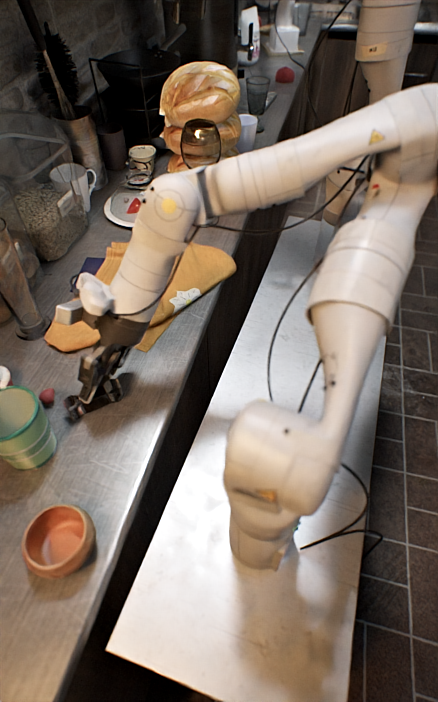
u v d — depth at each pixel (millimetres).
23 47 1032
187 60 1440
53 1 1104
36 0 1050
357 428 755
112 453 643
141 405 700
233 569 604
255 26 1769
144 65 1276
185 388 854
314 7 2638
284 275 1035
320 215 2716
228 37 1418
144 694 1041
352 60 2428
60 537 555
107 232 1028
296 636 551
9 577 531
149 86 1143
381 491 1522
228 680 522
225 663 533
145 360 763
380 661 1199
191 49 1412
